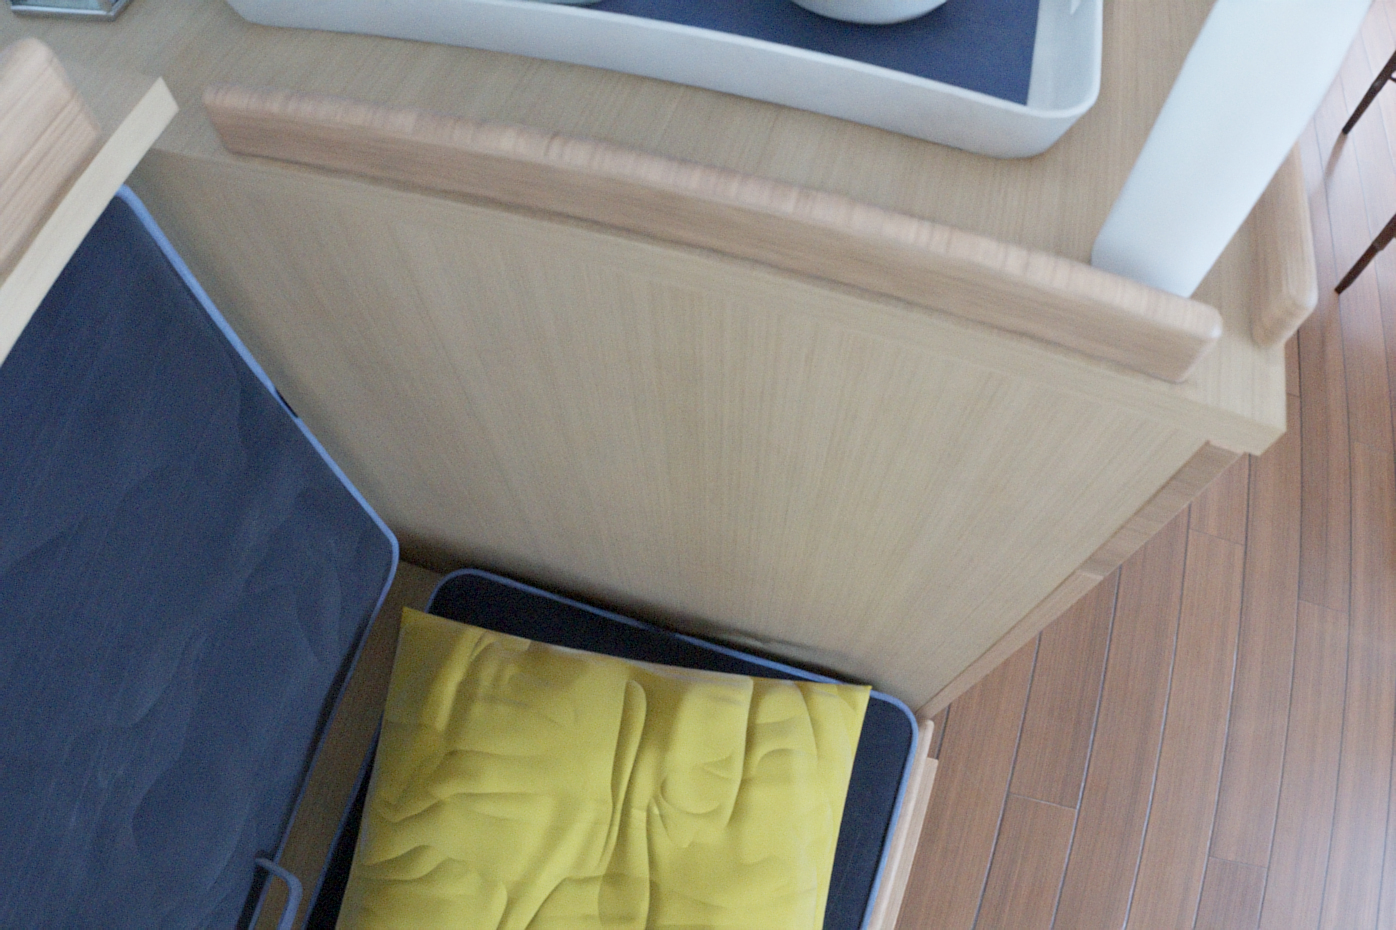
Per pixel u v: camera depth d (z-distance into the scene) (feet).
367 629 2.275
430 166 1.015
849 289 1.007
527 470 1.785
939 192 1.071
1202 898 3.336
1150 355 0.921
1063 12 1.206
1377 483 4.158
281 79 1.173
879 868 2.143
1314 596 3.901
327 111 0.985
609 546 2.048
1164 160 0.821
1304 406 4.349
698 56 1.069
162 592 1.366
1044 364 0.994
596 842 1.858
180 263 1.244
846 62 1.003
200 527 1.440
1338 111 5.407
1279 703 3.686
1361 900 3.279
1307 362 4.469
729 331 1.139
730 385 1.257
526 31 1.106
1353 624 3.835
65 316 1.027
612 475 1.673
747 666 2.364
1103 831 3.480
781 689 2.125
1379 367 4.470
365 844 1.914
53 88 0.803
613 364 1.304
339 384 1.694
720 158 1.090
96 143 0.900
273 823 1.942
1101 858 3.432
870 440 1.272
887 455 1.295
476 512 2.137
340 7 1.136
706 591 2.124
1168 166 0.818
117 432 1.179
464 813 1.843
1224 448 1.019
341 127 0.991
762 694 2.098
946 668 2.107
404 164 1.025
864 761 2.246
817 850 1.940
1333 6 0.586
